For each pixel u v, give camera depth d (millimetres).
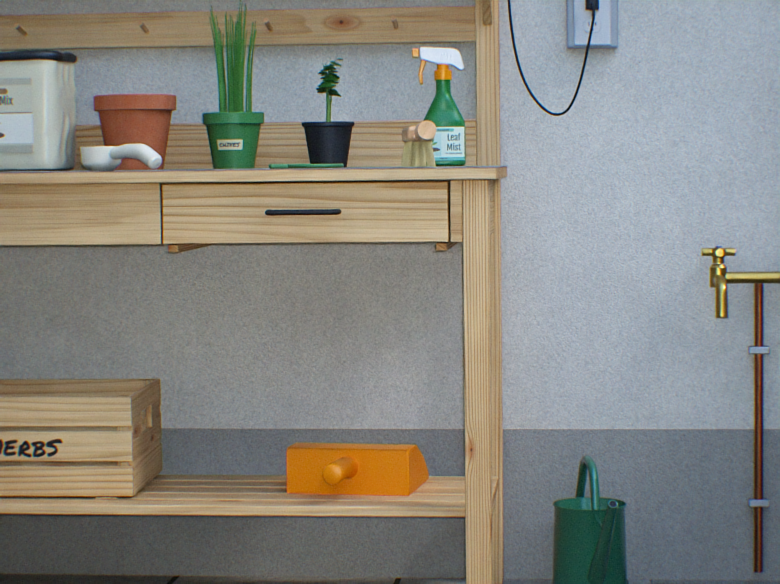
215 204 3504
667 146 3920
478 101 3895
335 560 4033
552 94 3935
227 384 4033
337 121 3924
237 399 4033
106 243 3529
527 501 3989
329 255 3997
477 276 3463
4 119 3779
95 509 3603
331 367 4011
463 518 4003
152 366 4045
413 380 3997
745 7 3889
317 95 3978
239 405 4033
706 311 3934
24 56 3760
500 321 3920
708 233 3924
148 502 3623
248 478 3887
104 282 4043
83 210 3529
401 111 3965
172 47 4000
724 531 3956
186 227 3512
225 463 4042
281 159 3938
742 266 3921
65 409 3653
